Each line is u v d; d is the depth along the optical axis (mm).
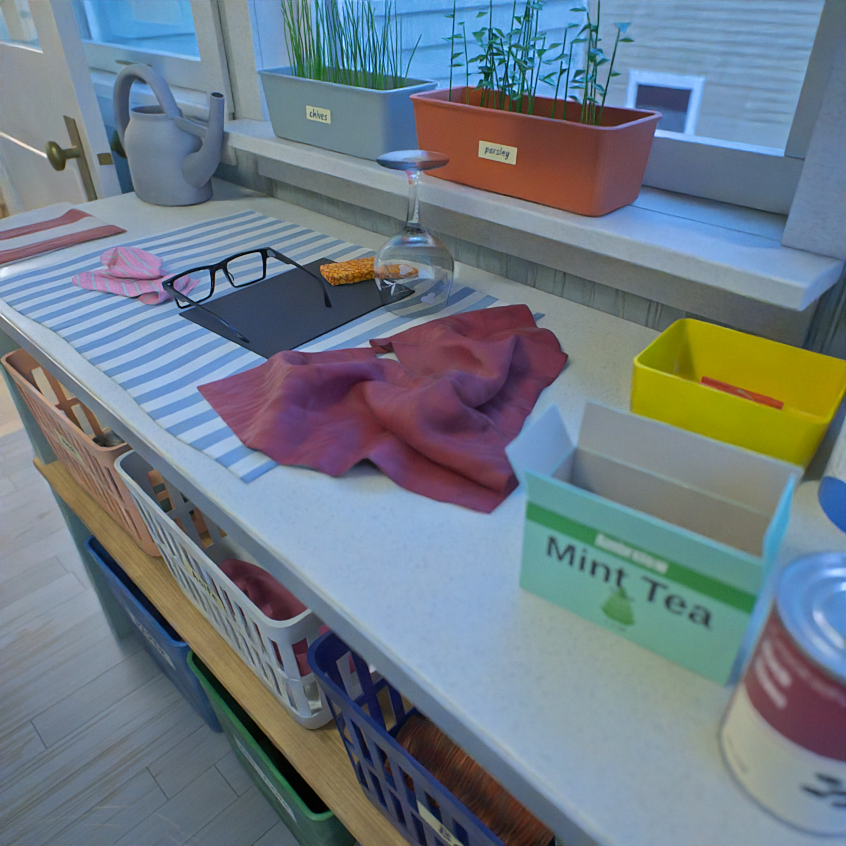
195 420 606
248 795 1227
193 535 979
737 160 671
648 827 322
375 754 609
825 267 560
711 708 372
